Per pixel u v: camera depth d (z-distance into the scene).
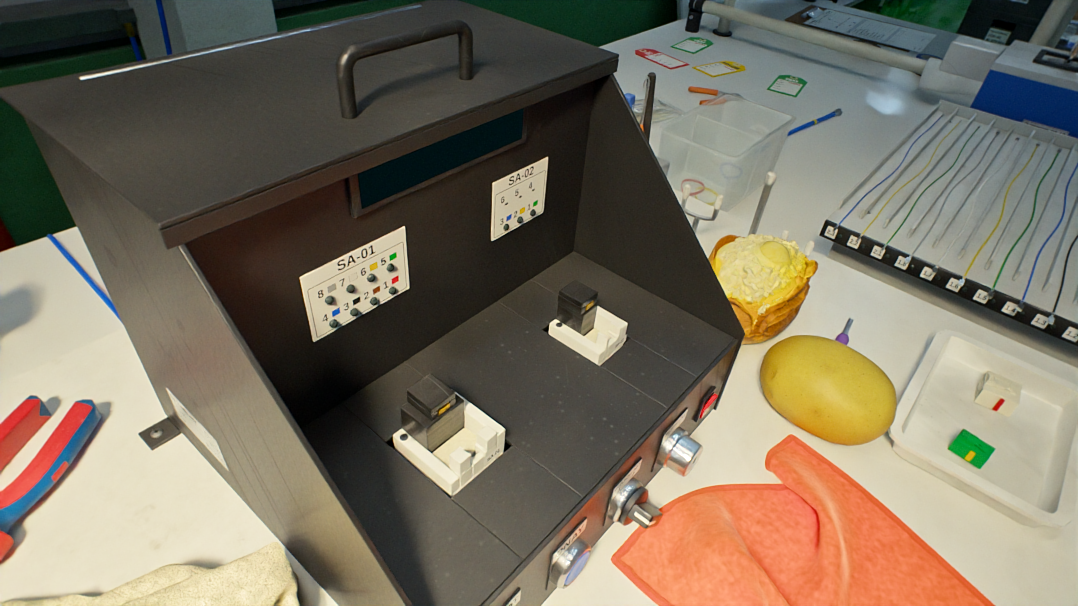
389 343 0.391
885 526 0.429
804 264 0.544
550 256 0.496
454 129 0.330
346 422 0.371
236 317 0.294
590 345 0.428
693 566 0.381
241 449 0.337
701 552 0.380
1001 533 0.434
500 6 3.376
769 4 1.814
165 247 0.240
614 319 0.438
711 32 1.555
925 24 5.548
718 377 0.457
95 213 0.308
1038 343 0.655
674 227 0.444
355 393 0.388
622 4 4.216
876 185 0.767
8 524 0.376
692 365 0.429
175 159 0.270
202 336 0.281
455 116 0.327
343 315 0.347
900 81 1.387
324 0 2.726
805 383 0.457
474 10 0.467
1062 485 0.442
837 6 1.860
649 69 1.315
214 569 0.335
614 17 4.216
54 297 0.657
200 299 0.256
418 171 0.337
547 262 0.496
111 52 2.111
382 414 0.377
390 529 0.321
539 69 0.383
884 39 1.619
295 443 0.261
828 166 1.032
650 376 0.418
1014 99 0.970
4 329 0.617
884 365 0.555
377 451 0.357
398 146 0.306
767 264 0.520
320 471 0.258
